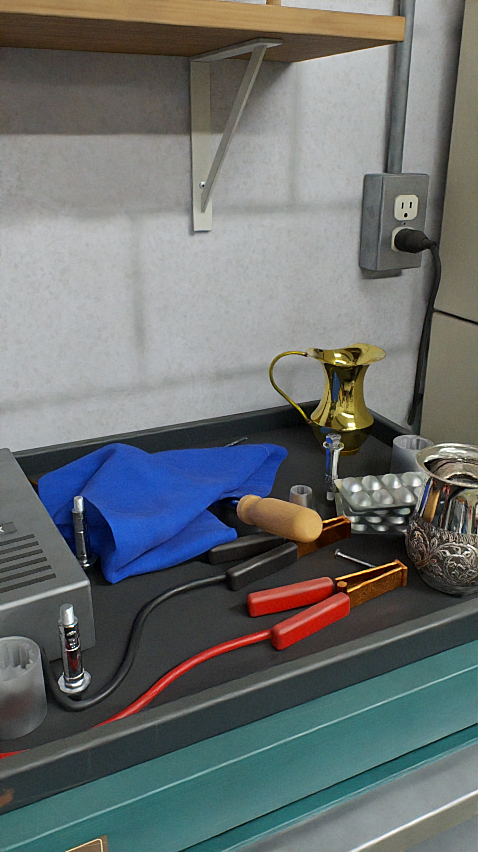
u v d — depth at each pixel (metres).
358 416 0.792
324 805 0.474
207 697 0.426
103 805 0.391
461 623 0.503
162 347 0.843
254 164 0.815
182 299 0.834
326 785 0.466
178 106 0.756
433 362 0.977
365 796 0.485
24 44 0.645
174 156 0.772
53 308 0.771
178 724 0.416
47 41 0.625
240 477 0.722
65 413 0.819
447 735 0.530
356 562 0.603
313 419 0.810
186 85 0.752
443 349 0.954
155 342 0.837
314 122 0.830
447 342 0.945
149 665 0.489
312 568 0.600
